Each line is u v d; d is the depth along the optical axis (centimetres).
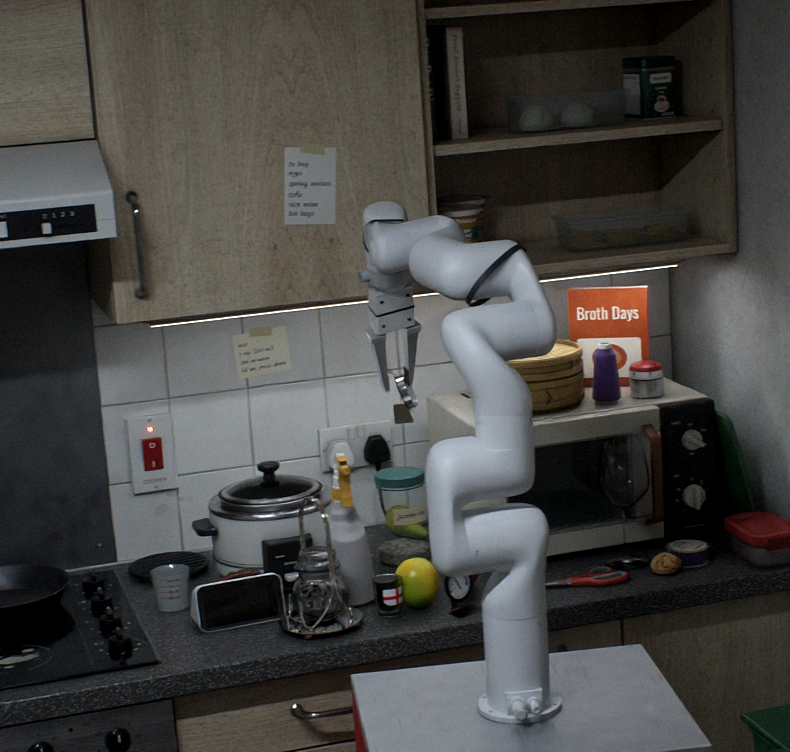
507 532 259.6
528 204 351.2
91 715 281.9
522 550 260.2
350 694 296.9
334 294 310.0
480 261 265.7
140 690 281.9
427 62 309.7
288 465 347.0
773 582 313.1
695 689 316.6
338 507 308.5
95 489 336.3
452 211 321.5
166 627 304.0
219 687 285.7
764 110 318.2
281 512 311.5
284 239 305.6
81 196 279.4
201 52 295.8
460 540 257.7
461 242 270.6
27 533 333.9
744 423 340.5
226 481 343.8
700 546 319.0
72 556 337.3
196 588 300.4
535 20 344.9
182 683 283.8
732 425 325.5
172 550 343.1
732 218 332.5
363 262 310.5
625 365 340.8
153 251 299.2
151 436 336.9
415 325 309.6
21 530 333.5
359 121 305.9
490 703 267.9
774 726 279.9
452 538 257.3
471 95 343.7
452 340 257.6
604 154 354.1
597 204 355.5
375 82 305.5
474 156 346.1
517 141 318.5
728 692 318.8
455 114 322.7
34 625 307.4
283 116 301.8
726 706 319.2
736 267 335.9
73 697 278.8
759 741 281.8
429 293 319.4
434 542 260.2
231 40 296.9
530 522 260.9
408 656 298.9
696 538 333.2
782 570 313.3
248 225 303.3
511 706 263.3
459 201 335.2
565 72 348.6
